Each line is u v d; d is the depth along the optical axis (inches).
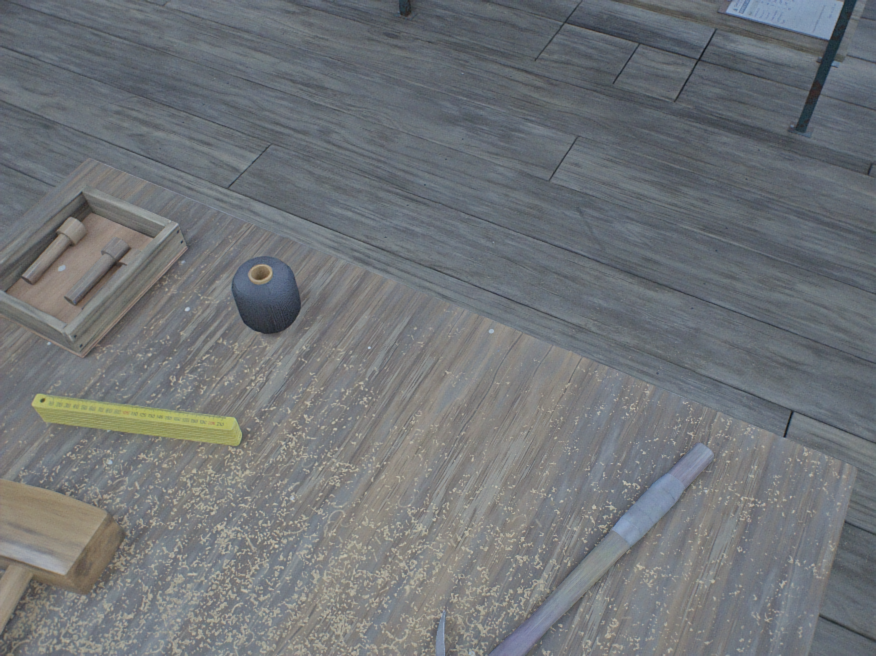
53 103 103.25
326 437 36.19
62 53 109.85
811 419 73.19
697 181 92.01
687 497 34.08
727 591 31.65
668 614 31.18
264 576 32.43
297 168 94.70
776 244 86.03
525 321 80.58
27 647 30.89
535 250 86.20
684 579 31.99
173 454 35.83
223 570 32.61
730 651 30.29
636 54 106.67
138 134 99.09
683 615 31.14
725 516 33.53
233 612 31.59
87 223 44.10
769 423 73.06
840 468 34.70
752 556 32.48
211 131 99.08
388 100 101.90
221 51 109.09
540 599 31.65
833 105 99.68
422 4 114.77
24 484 32.58
